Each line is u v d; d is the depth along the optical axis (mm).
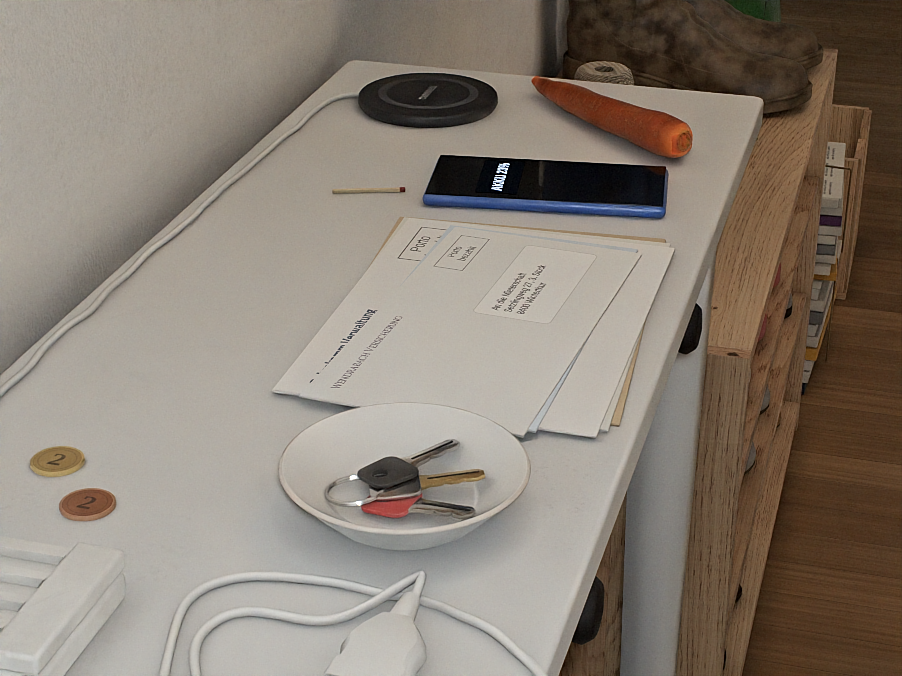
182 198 1104
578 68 1923
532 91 1278
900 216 3159
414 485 752
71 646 656
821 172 2277
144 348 902
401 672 637
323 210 1071
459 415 791
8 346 910
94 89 968
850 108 2963
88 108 963
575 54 2052
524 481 737
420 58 1584
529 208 1067
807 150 1887
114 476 787
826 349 2633
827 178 2489
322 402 851
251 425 830
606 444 815
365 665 641
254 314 939
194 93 1101
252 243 1025
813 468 2359
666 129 1134
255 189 1102
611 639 1604
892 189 3278
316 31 1306
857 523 2236
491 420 784
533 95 1270
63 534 744
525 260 989
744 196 1766
